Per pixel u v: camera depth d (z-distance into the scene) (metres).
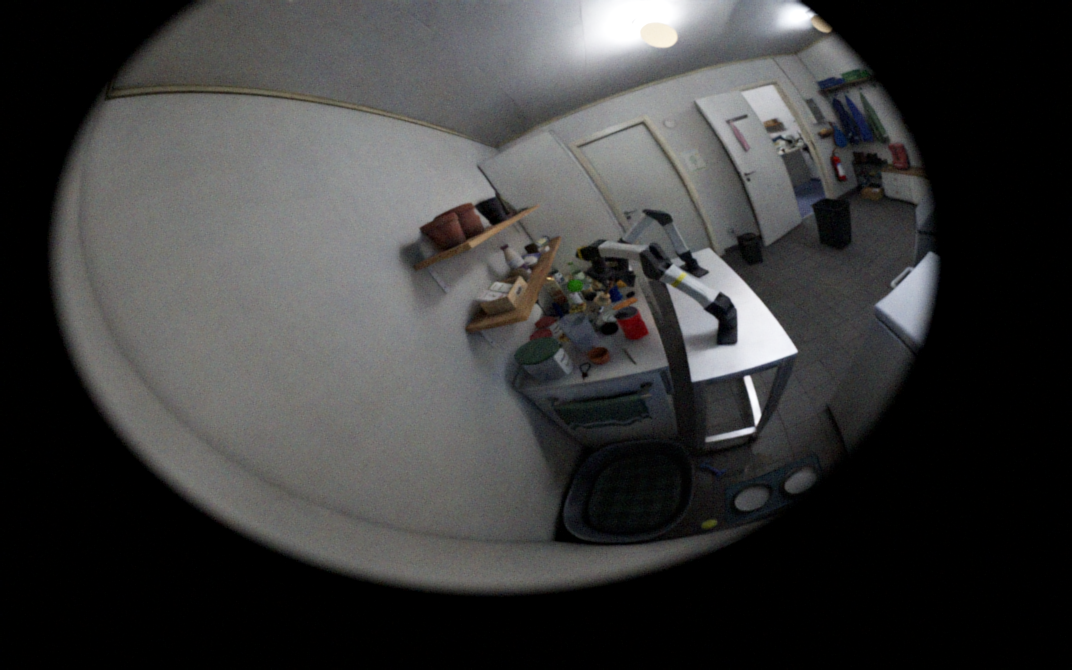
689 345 0.650
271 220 0.450
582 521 0.421
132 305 0.136
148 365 0.118
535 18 0.609
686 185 2.198
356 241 0.641
